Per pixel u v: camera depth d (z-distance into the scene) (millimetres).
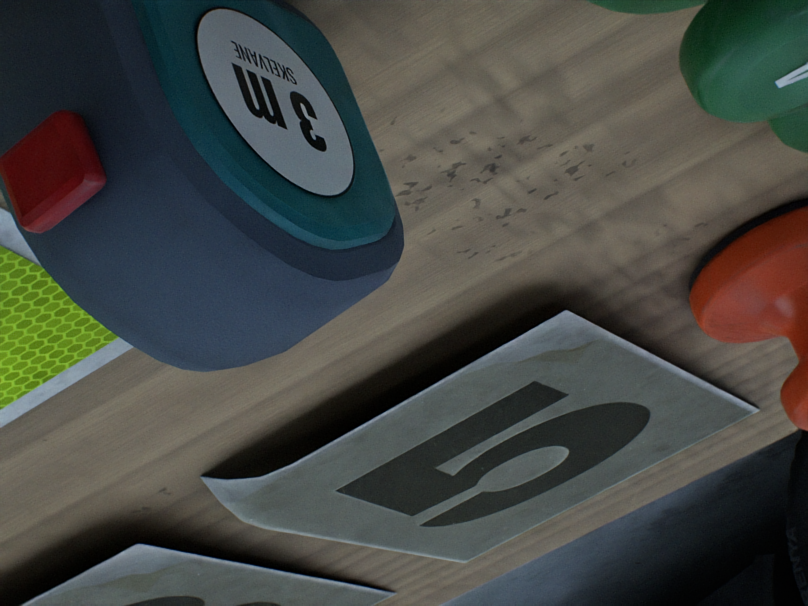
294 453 516
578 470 595
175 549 551
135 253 270
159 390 453
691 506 3584
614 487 636
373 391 496
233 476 516
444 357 492
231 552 569
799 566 3210
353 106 315
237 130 275
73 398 441
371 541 585
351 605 650
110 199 267
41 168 262
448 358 493
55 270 275
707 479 3464
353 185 298
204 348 285
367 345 469
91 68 268
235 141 273
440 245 434
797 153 453
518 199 426
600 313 500
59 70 272
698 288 490
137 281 273
